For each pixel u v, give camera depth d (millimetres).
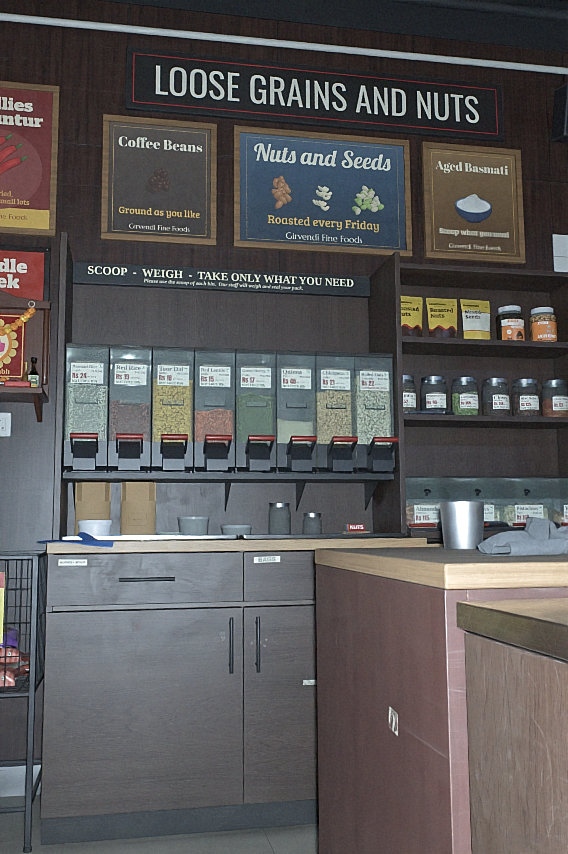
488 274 3246
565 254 3564
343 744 1362
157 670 2502
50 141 3180
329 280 3295
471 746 886
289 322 3272
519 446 3397
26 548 2995
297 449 2843
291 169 3357
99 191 3205
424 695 999
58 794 2407
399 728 1088
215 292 3229
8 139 3150
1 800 2842
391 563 1131
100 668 2471
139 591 2520
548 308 3323
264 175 3331
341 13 3497
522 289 3458
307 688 2582
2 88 3169
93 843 2450
